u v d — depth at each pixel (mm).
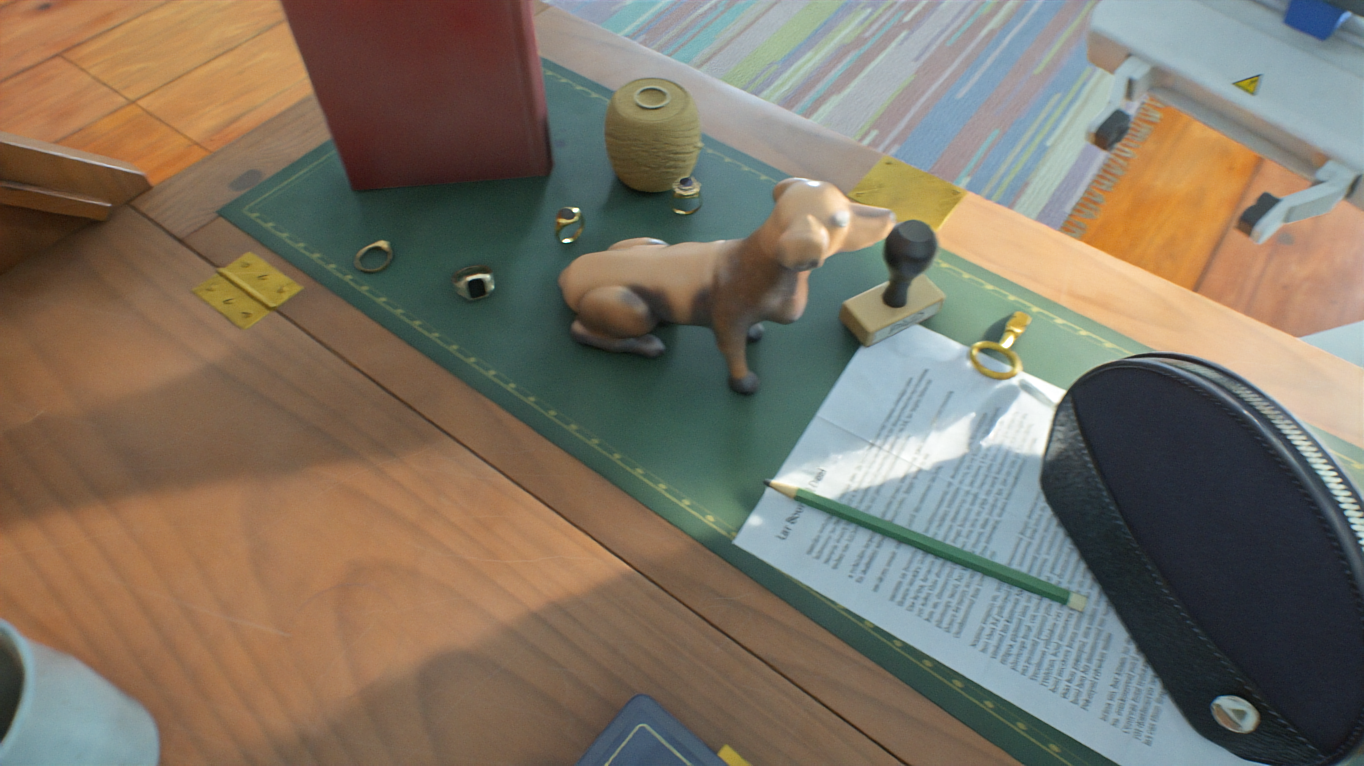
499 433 424
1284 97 428
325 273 486
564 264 493
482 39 458
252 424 425
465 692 349
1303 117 421
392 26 446
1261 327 474
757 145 561
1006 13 2045
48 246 496
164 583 375
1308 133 419
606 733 324
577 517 397
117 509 396
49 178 478
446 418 429
